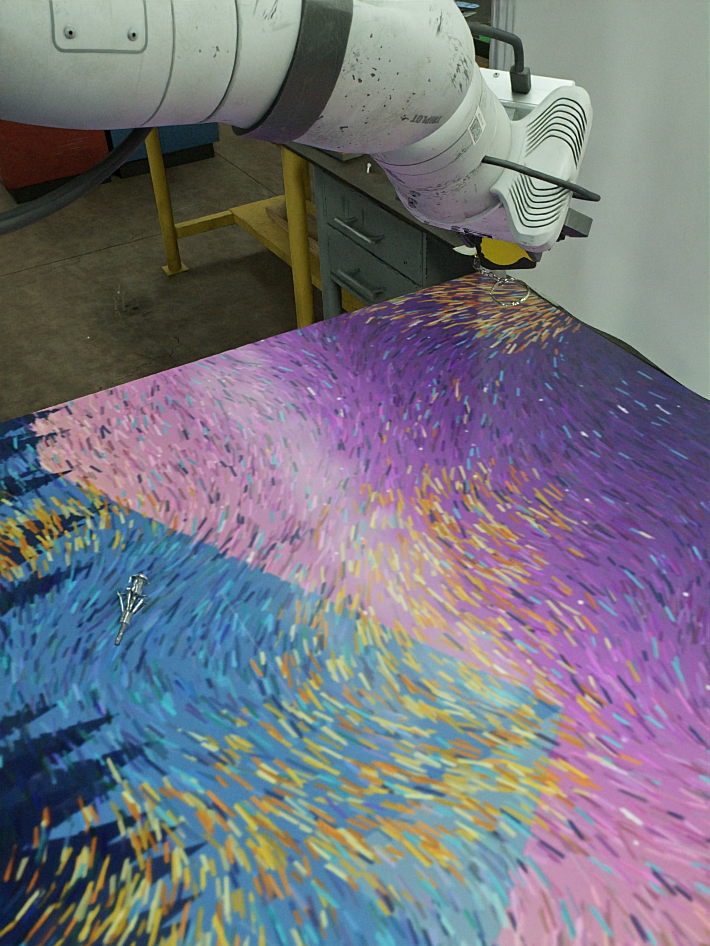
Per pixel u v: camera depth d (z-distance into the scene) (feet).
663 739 2.399
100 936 2.067
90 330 10.131
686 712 2.461
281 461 3.396
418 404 3.644
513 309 4.202
